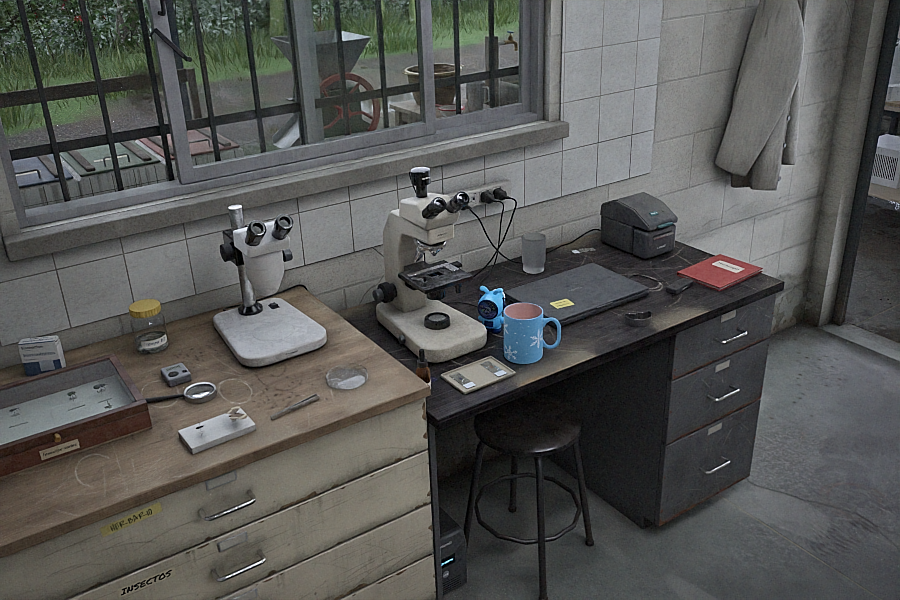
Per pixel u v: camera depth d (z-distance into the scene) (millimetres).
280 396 1767
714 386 2441
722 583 2388
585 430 2714
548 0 2440
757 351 2505
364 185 2288
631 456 2552
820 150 3425
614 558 2493
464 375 2007
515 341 2028
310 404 1735
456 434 2821
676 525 2613
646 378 2400
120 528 1513
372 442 1775
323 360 1899
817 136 3381
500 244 2477
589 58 2575
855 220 3550
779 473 2825
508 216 2620
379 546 1892
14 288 1880
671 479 2483
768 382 3343
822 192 3537
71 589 1501
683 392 2364
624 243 2642
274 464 1654
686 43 2793
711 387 2434
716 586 2379
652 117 2814
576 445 2376
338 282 2356
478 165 2480
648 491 2528
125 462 1576
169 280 2074
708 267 2501
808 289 3730
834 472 2819
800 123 3289
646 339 2156
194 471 1543
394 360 1887
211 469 1554
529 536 2592
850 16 3233
